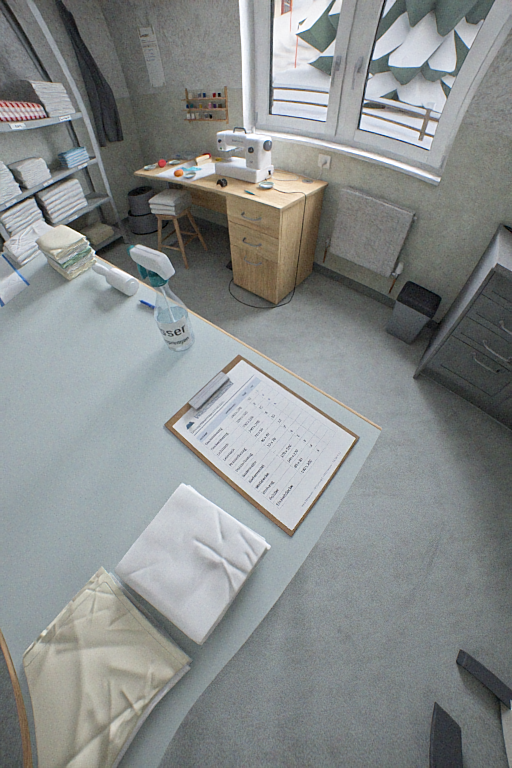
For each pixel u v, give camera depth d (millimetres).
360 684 851
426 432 1484
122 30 1453
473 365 1335
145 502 459
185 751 740
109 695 274
